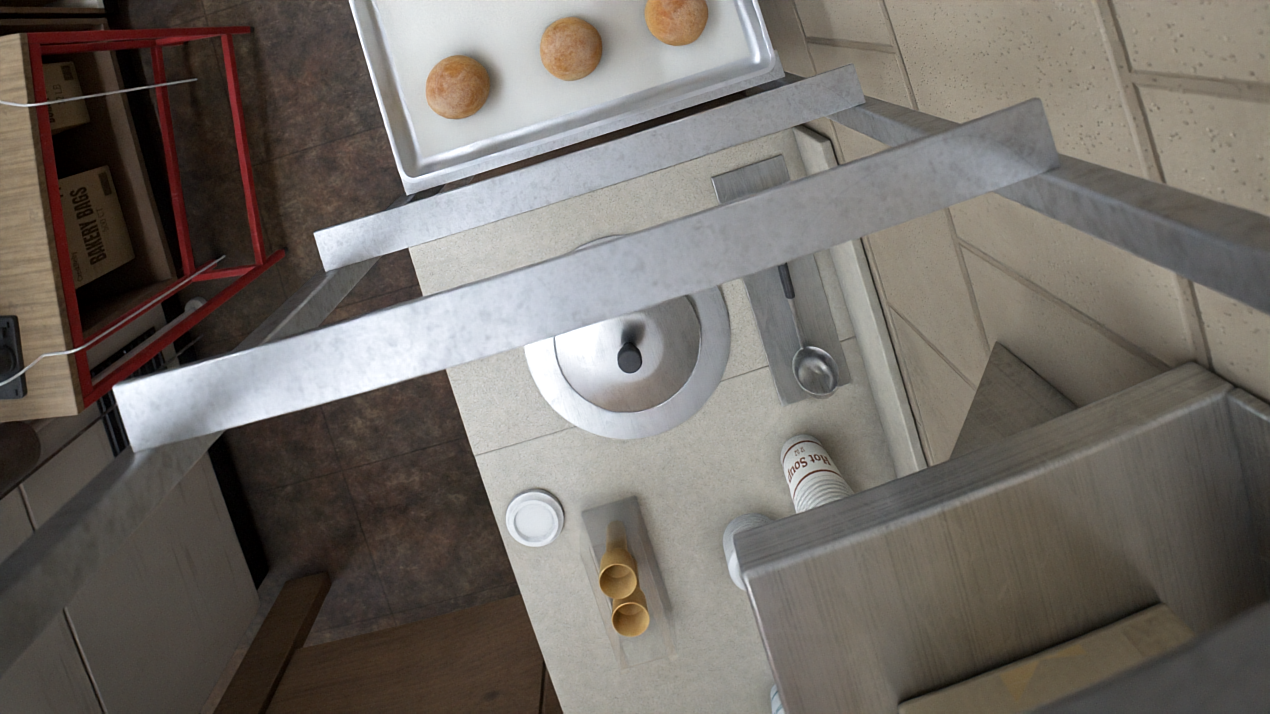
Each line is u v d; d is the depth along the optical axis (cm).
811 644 21.6
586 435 74.2
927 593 21.7
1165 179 23.6
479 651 125.5
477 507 160.3
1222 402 22.0
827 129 66.6
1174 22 21.3
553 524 72.9
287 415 161.7
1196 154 21.8
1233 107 19.8
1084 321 31.3
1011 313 38.7
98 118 153.9
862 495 23.6
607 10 53.9
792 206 21.0
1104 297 29.2
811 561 21.8
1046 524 21.8
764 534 23.3
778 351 74.3
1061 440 22.8
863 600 21.7
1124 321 28.1
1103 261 28.6
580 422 74.0
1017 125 21.1
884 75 48.1
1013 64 31.6
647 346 72.4
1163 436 21.9
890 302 62.3
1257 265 13.3
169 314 158.1
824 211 21.0
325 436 161.4
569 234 75.5
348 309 163.1
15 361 91.1
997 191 24.1
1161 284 25.2
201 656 127.6
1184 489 21.8
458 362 20.8
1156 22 22.1
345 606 159.0
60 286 94.0
